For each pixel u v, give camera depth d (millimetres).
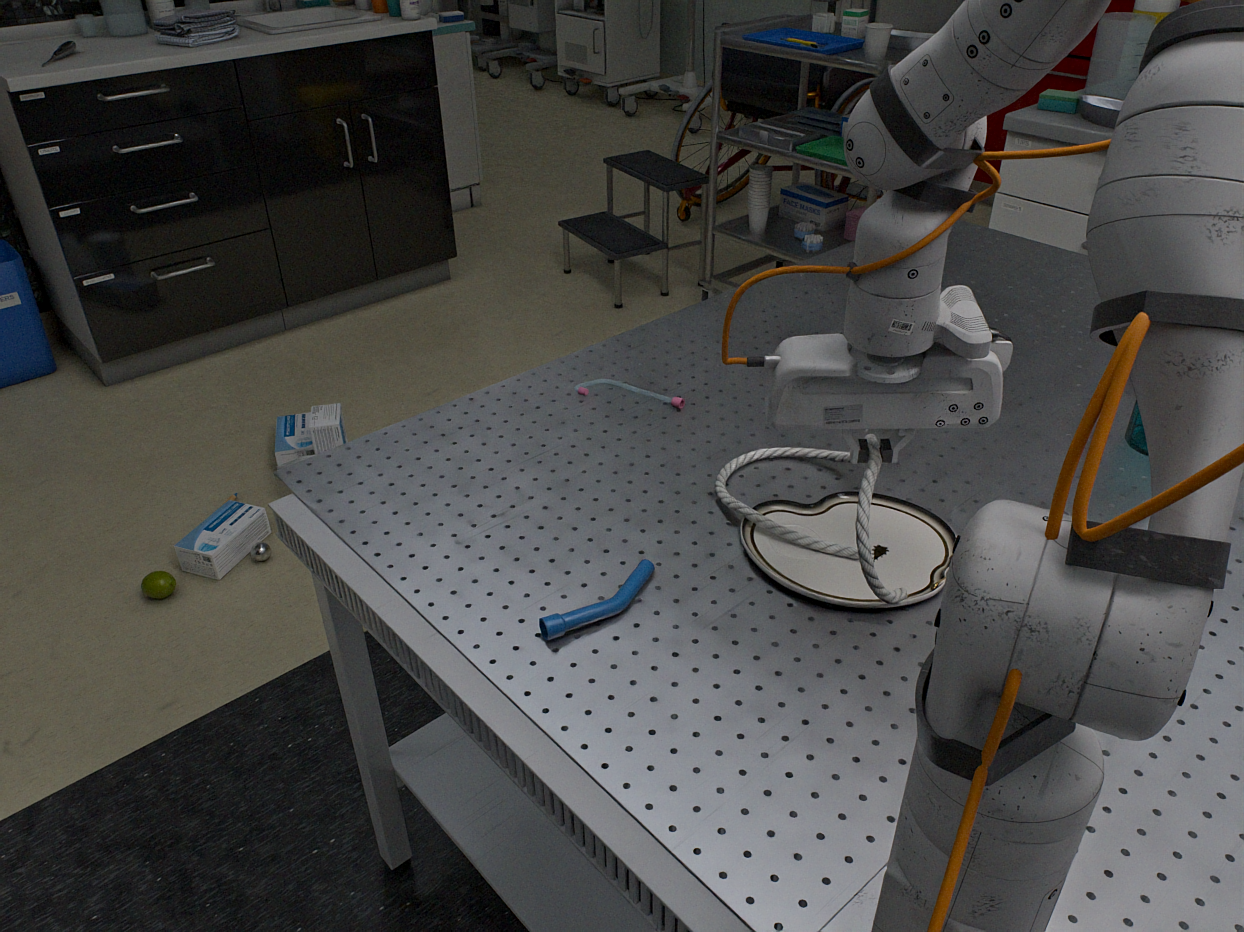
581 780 747
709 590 926
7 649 1923
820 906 654
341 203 3011
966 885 511
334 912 1445
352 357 2967
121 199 2592
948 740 467
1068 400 1218
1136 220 418
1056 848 486
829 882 673
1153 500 383
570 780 747
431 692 877
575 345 3013
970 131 688
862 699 808
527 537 999
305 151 2869
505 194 4266
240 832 1563
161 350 2894
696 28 5529
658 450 1135
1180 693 414
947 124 641
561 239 3790
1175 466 412
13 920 1442
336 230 3037
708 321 1427
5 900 1469
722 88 3550
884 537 979
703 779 743
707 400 1231
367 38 2822
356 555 984
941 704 461
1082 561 413
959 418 840
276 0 3032
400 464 1118
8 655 1909
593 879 1230
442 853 1525
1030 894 506
